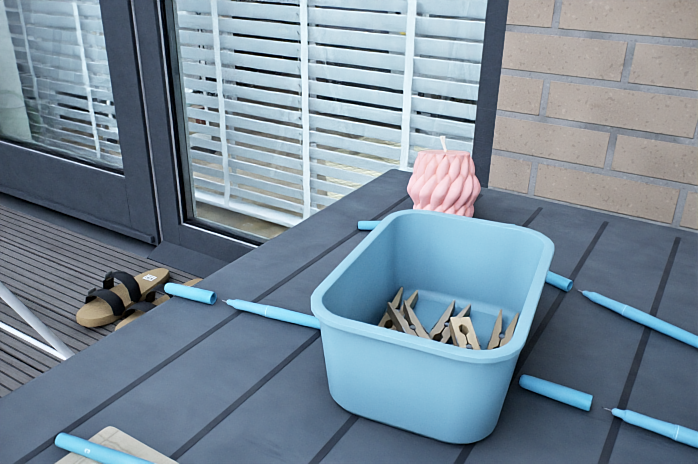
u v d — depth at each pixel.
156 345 0.458
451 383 0.346
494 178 1.046
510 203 0.713
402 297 0.513
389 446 0.371
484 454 0.366
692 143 0.872
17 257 1.627
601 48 0.890
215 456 0.362
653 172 0.912
